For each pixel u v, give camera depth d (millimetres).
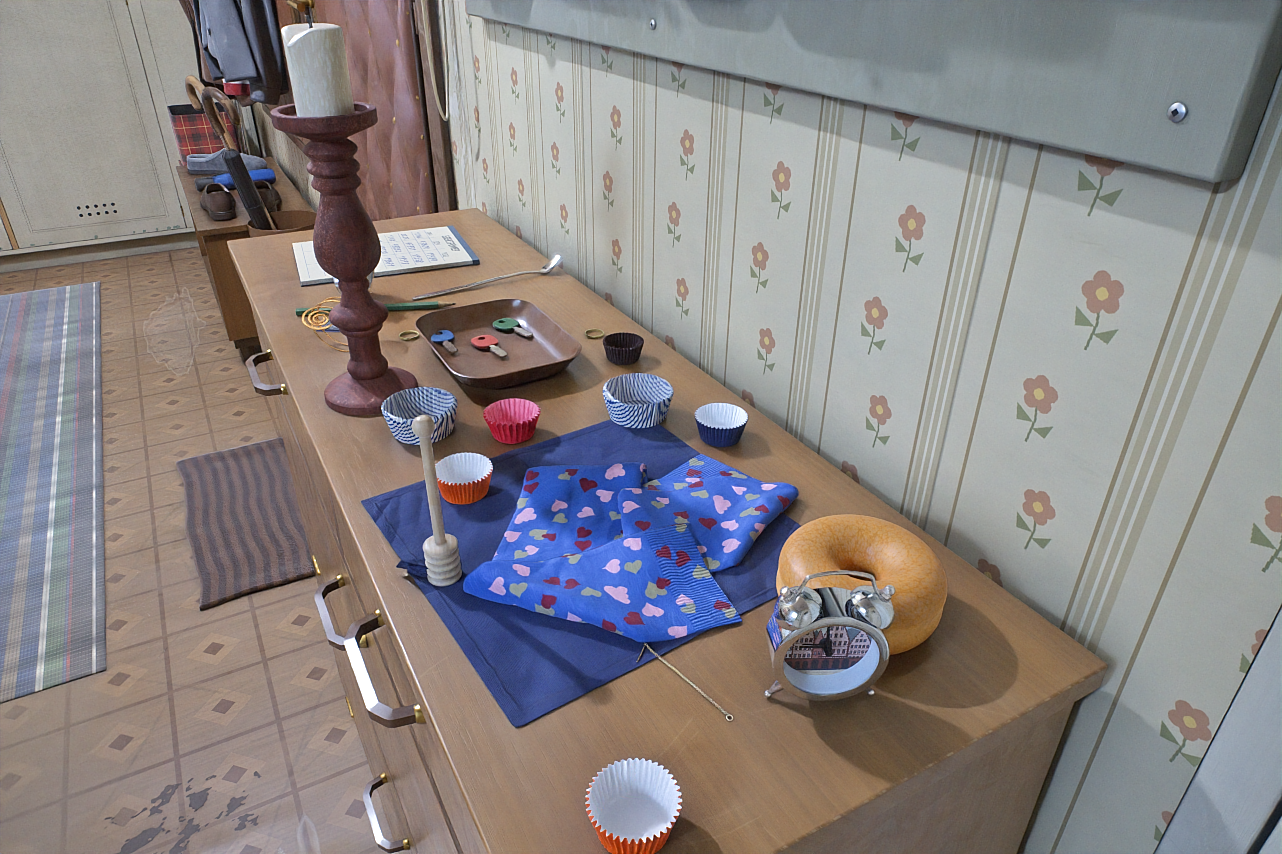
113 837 1277
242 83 2563
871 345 585
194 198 2696
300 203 2657
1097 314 433
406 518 561
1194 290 388
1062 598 495
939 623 481
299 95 580
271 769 1384
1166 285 398
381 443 645
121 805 1324
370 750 1148
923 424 560
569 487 577
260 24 2348
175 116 3109
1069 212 433
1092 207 421
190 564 1830
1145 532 438
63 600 1724
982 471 525
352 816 1311
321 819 1306
